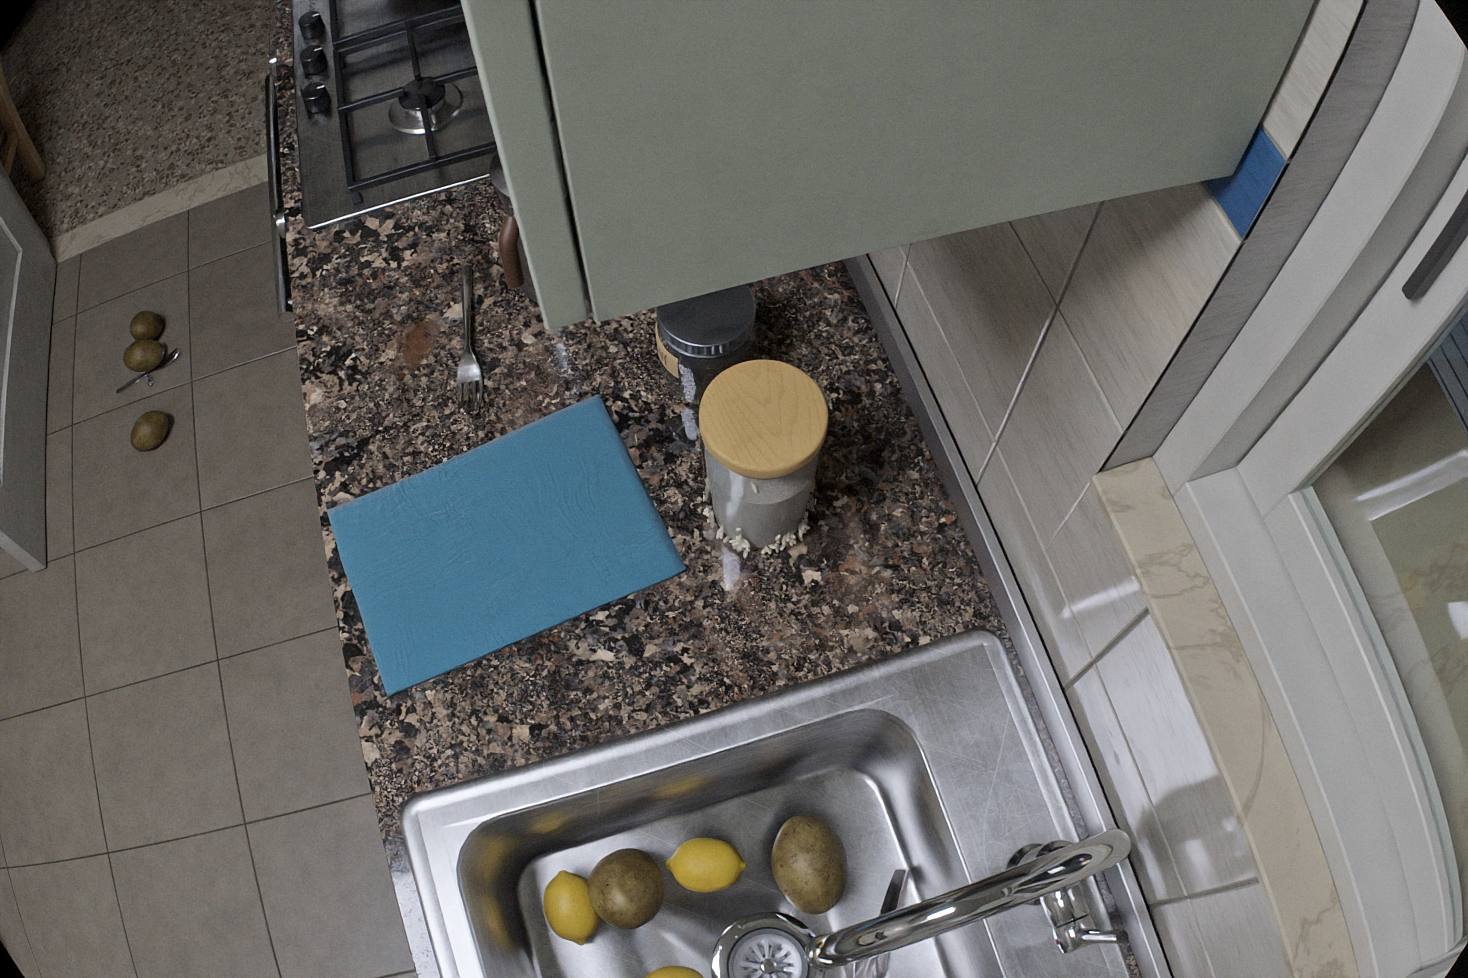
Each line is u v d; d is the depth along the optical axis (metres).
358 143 1.201
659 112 0.340
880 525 0.995
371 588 0.968
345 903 1.684
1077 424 0.738
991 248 0.792
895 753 0.972
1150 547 0.701
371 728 0.916
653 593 0.969
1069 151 0.422
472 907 0.864
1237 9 0.361
